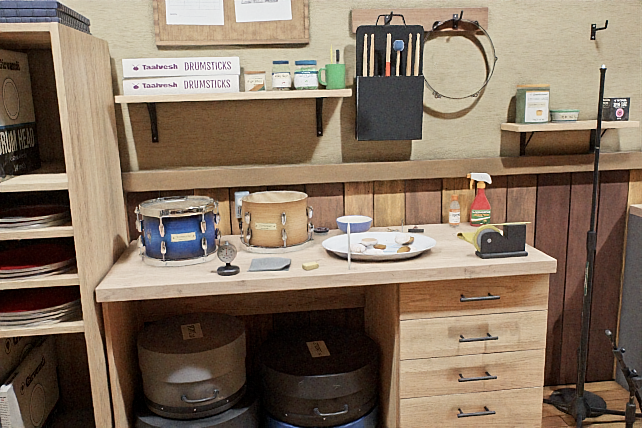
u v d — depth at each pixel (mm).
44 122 2248
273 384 2161
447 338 2045
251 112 2392
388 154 2494
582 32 2488
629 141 2611
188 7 2268
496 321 2054
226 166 2424
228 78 2233
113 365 1942
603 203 2653
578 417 2387
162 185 2360
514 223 2038
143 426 2063
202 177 2372
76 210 1728
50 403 2198
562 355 2784
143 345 2067
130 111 2336
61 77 1651
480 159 2495
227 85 2237
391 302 2079
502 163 2510
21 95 1927
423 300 2005
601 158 2559
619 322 2785
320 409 2114
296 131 2429
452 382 2081
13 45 2031
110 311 1930
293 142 2436
